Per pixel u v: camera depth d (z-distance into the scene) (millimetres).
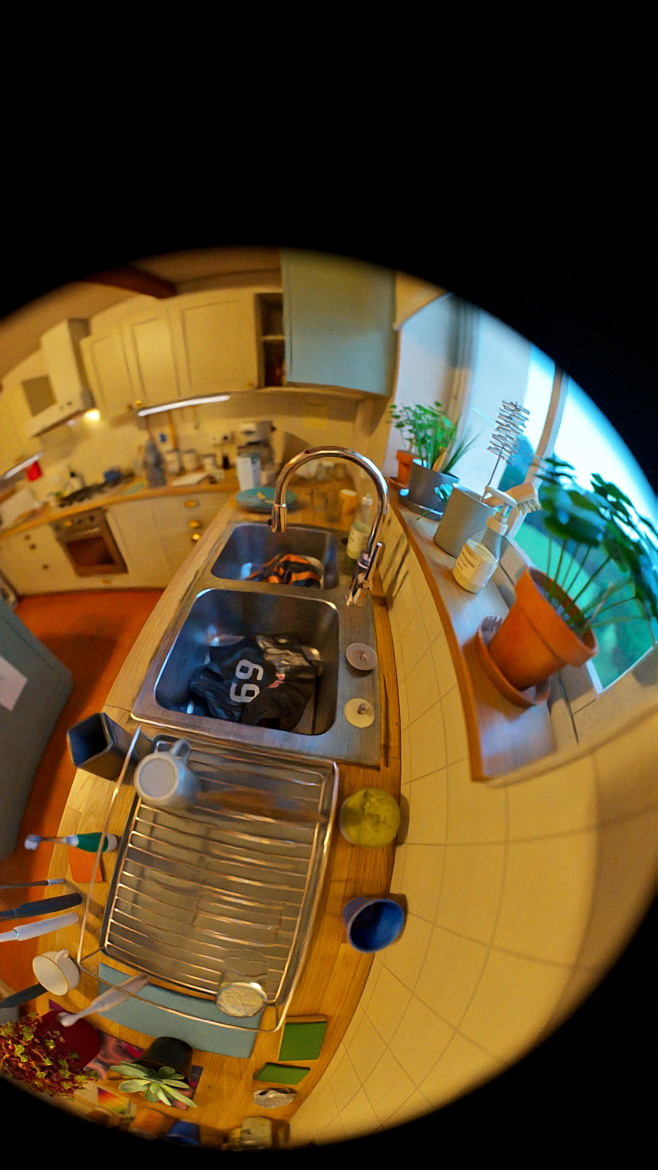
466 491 292
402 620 507
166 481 1204
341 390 503
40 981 182
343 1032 183
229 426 1162
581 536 62
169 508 1317
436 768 307
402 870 311
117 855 355
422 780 338
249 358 571
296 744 453
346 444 1133
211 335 435
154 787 313
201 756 449
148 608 1969
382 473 623
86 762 350
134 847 353
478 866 167
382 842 307
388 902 255
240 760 418
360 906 264
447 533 343
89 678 1671
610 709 110
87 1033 142
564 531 73
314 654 766
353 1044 143
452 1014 70
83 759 382
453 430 253
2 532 1518
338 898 326
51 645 1874
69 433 1098
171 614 629
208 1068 140
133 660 565
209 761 445
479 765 196
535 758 185
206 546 784
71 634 1911
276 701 622
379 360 272
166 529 1459
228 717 661
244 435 950
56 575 1938
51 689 1406
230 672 713
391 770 421
